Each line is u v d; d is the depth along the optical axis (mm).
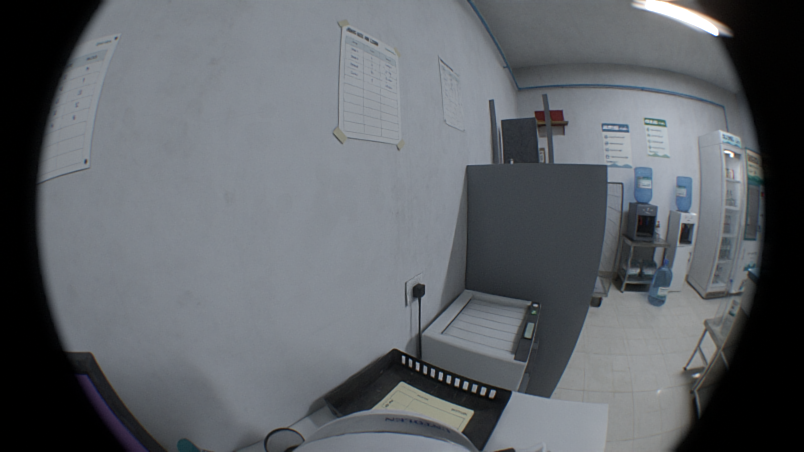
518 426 287
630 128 1617
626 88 1512
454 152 869
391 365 547
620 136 1736
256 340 295
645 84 1285
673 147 1194
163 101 162
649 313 1065
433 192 744
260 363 293
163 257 184
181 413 131
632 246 1524
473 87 1075
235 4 198
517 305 774
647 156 1515
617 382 646
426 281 740
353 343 481
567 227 727
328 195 421
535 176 789
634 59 1206
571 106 2092
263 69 283
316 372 391
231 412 216
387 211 563
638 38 837
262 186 315
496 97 1521
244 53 248
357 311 492
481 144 1161
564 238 738
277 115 321
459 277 983
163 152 179
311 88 366
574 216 705
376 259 539
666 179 1349
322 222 413
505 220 892
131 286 132
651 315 1024
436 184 758
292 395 334
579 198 685
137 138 139
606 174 600
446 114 802
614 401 526
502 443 254
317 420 341
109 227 109
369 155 503
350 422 52
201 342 214
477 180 949
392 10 521
